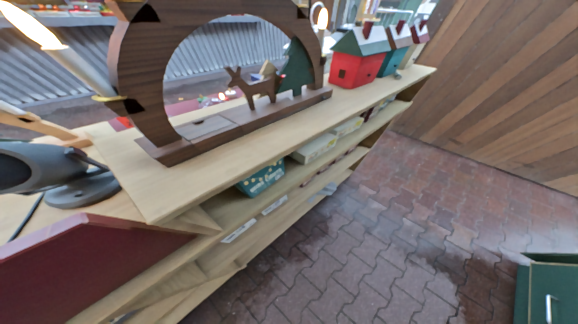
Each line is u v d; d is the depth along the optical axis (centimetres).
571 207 123.7
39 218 26.9
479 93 121.0
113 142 21.2
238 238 57.8
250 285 82.2
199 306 75.9
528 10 86.4
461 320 76.1
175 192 16.2
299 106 28.0
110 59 12.1
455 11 101.1
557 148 116.7
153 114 15.2
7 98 182.1
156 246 20.2
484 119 130.0
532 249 100.5
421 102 149.1
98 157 37.2
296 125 25.8
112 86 12.6
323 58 26.5
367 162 150.1
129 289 20.9
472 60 111.4
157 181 17.0
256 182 27.9
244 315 74.4
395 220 110.4
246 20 262.7
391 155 158.6
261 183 29.7
